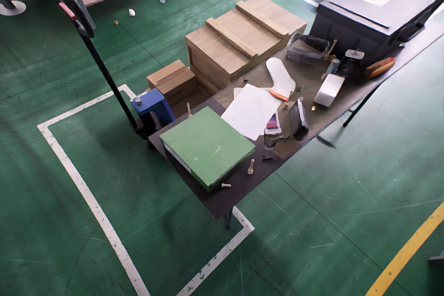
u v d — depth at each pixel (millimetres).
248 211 1686
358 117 2094
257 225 1639
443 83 2254
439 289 1488
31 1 2936
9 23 2735
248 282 1478
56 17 2814
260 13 1920
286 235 1608
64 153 1947
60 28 2725
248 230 1622
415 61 2401
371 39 1197
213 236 1605
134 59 2509
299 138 1092
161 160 1903
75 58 2502
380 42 1177
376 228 1638
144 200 1738
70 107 2184
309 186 1780
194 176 980
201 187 975
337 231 1624
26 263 1567
